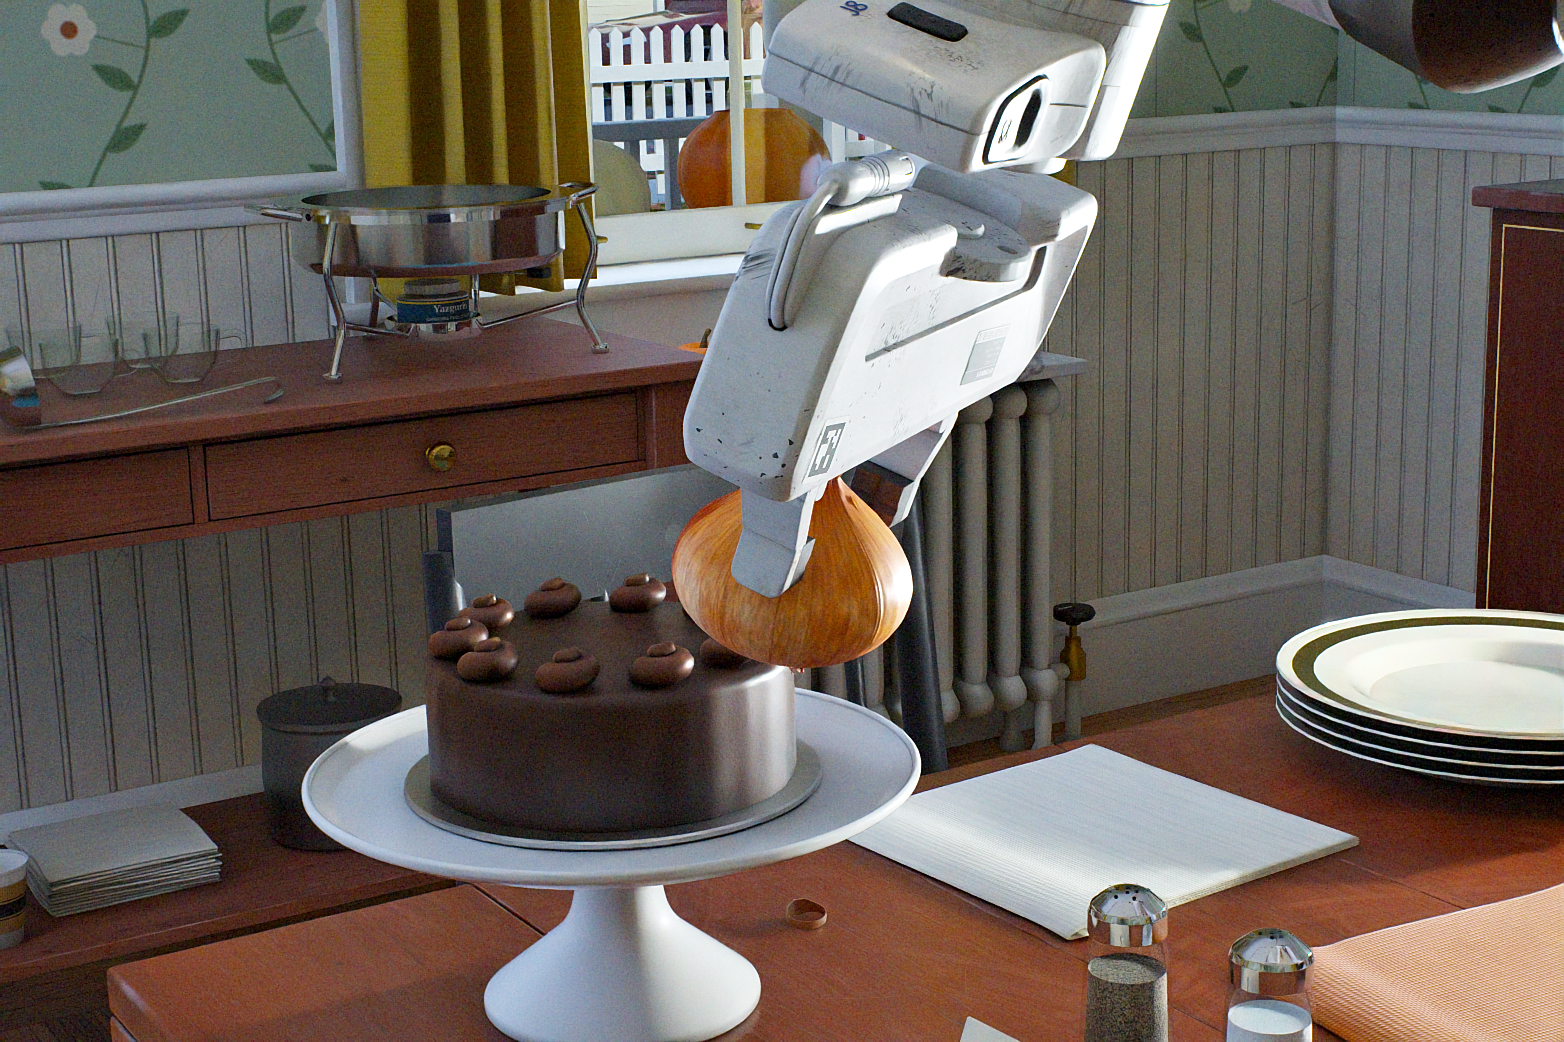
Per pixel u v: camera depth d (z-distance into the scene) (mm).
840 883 1259
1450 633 1538
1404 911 1205
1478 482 3932
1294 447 4172
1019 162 650
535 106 3139
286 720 2811
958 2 649
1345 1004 1084
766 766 1051
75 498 2474
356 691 2909
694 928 1128
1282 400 4137
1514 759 1344
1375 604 4148
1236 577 4146
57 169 2968
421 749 1148
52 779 3099
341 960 1175
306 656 3257
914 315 687
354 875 2760
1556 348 3123
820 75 625
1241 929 1187
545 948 1108
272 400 2571
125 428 2451
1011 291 767
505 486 2737
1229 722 1512
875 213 655
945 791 1385
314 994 1136
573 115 3243
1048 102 644
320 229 2711
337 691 2910
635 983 1079
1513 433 3203
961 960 1158
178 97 3032
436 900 1249
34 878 2726
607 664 1051
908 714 1766
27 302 2976
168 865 2713
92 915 2659
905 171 659
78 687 3096
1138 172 3877
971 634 3664
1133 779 1397
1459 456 3958
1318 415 4190
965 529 3630
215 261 3091
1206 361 4029
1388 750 1350
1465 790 1378
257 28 3070
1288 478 4178
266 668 3229
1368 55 4010
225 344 3118
